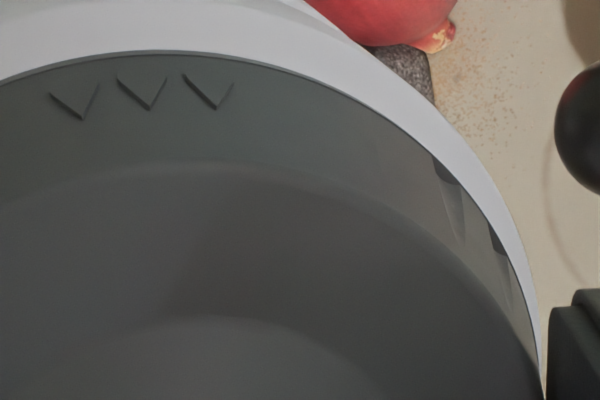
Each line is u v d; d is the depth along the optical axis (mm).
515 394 118
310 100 122
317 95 124
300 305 111
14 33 127
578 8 520
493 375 117
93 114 114
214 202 109
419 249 113
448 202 126
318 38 132
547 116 528
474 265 118
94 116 114
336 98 125
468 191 136
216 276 109
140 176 108
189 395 107
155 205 108
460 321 115
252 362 109
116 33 127
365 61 134
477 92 540
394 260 113
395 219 113
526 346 121
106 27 127
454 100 544
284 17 133
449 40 538
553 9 524
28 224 107
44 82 120
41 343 108
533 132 531
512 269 133
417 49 542
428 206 119
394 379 114
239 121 115
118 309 108
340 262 112
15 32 127
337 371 112
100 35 126
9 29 127
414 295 114
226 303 110
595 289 120
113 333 108
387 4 492
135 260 108
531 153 532
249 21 130
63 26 127
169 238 108
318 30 133
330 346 112
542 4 526
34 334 108
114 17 128
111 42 126
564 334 117
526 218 534
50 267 107
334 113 122
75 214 107
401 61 536
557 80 525
